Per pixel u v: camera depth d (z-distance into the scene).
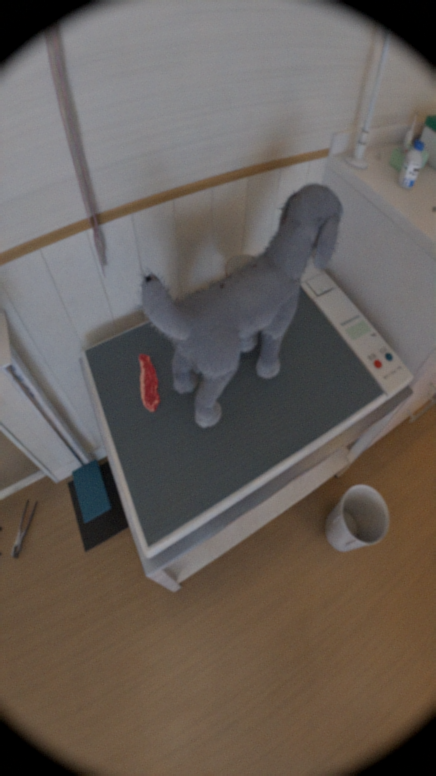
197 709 0.902
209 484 0.631
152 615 1.030
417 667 0.942
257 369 0.767
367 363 0.782
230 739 0.862
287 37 0.555
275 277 0.563
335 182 0.835
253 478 0.639
